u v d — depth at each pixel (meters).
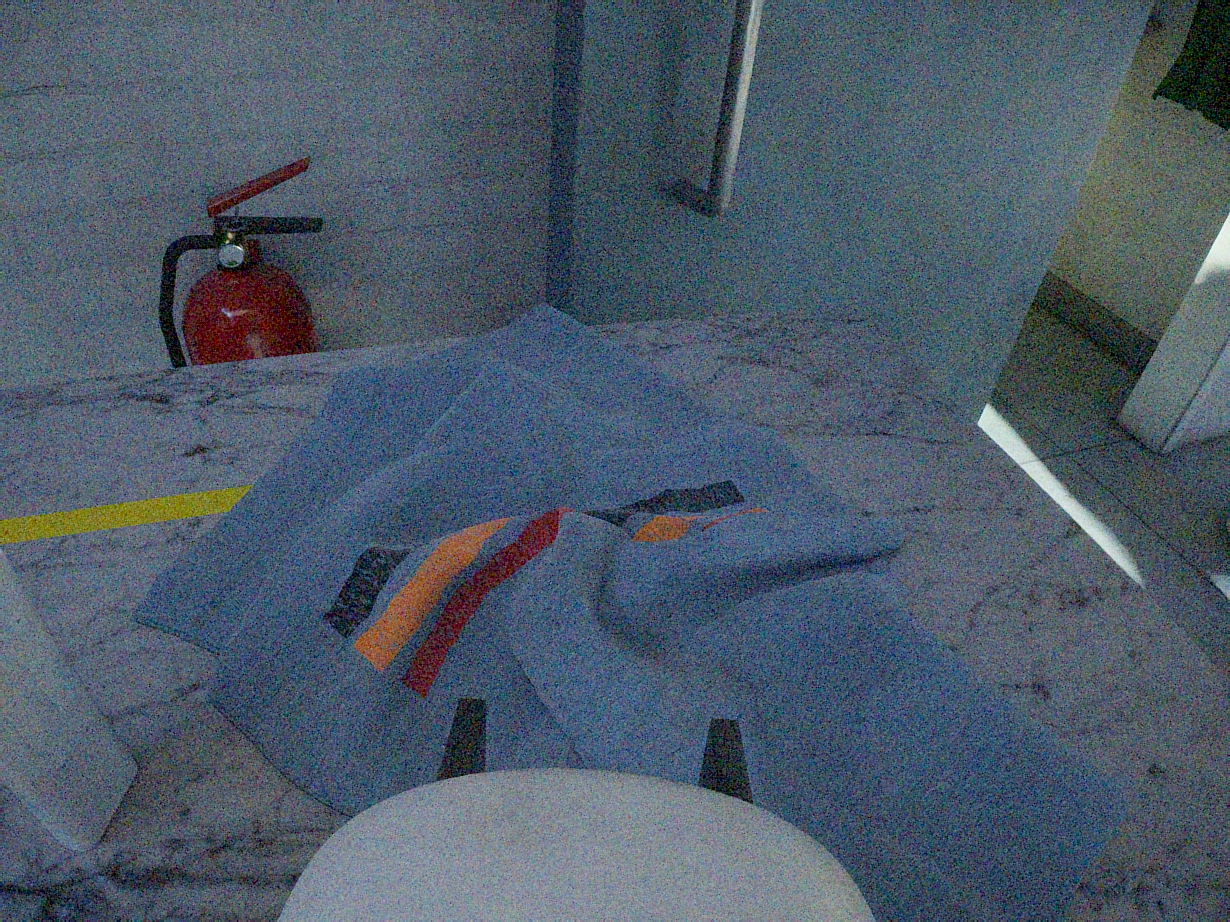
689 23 0.589
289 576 0.330
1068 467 2.001
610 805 0.082
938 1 0.735
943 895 0.260
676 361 0.557
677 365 0.553
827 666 0.324
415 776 0.296
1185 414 1.992
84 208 0.805
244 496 0.408
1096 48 0.963
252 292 0.806
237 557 0.375
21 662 0.221
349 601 0.323
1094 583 0.415
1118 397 2.311
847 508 0.433
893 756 0.299
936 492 0.466
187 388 0.489
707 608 0.362
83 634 0.339
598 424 0.434
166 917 0.252
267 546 0.382
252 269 0.816
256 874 0.267
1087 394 2.306
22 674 0.222
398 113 0.865
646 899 0.071
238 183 0.851
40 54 0.696
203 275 0.835
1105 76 1.020
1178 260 2.232
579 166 0.611
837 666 0.320
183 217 0.852
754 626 0.351
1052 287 2.707
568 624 0.297
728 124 0.608
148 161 0.800
